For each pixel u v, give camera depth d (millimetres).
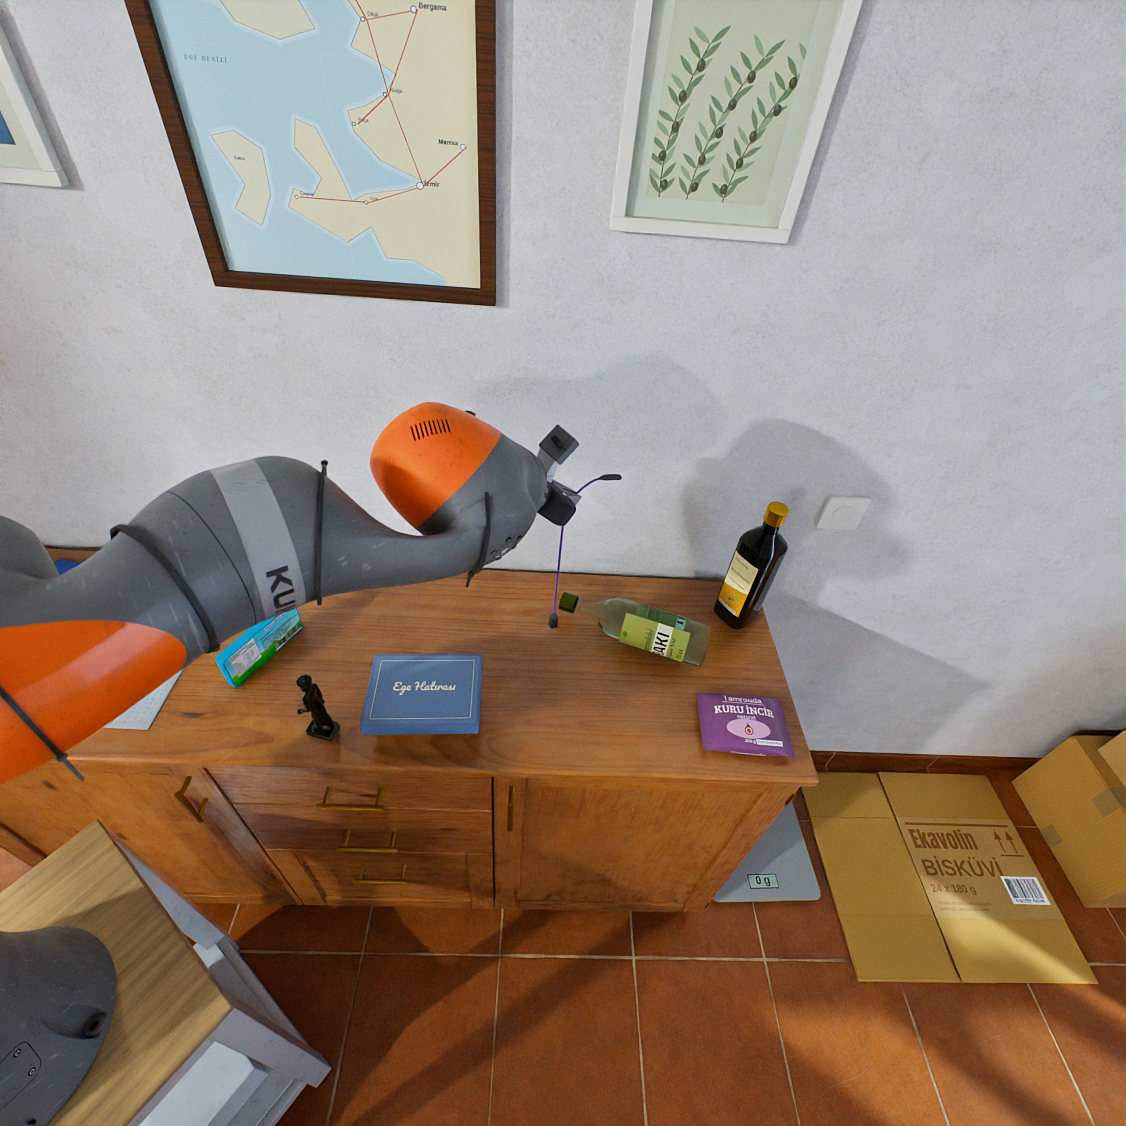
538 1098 1250
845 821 1721
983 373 958
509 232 812
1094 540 1213
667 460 1072
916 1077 1320
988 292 870
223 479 463
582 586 1222
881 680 1555
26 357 933
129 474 1090
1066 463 1081
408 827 1098
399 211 788
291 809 1043
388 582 530
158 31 664
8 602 369
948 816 1751
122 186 772
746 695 1058
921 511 1158
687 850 1200
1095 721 1701
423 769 918
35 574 412
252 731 940
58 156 749
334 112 715
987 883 1621
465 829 1106
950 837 1706
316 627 1097
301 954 1401
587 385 970
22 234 811
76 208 789
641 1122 1235
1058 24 667
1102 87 706
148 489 1114
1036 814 1763
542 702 1017
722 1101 1268
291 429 1025
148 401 987
